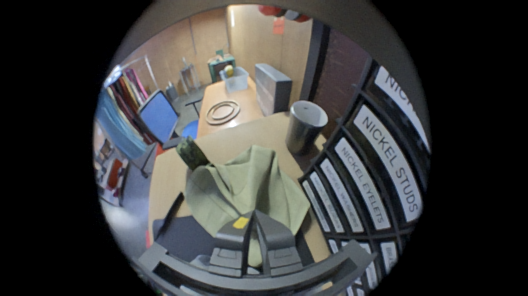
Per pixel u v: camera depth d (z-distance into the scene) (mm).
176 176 195
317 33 131
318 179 129
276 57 404
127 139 474
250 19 457
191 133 895
